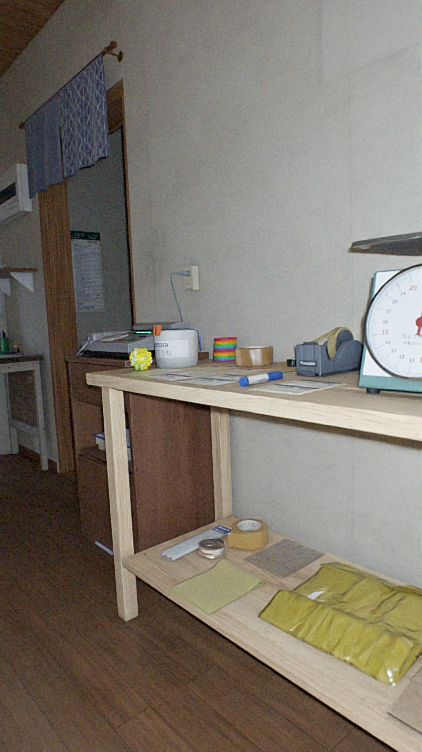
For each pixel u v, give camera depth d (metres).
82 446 1.924
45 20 2.449
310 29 1.303
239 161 1.558
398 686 0.897
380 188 1.208
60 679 1.232
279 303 1.499
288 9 1.348
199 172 1.707
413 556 1.249
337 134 1.281
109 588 1.657
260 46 1.439
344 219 1.295
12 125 2.941
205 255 1.732
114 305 3.925
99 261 3.809
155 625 1.445
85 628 1.441
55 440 2.948
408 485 1.240
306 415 0.816
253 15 1.445
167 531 1.691
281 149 1.426
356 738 1.019
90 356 1.778
